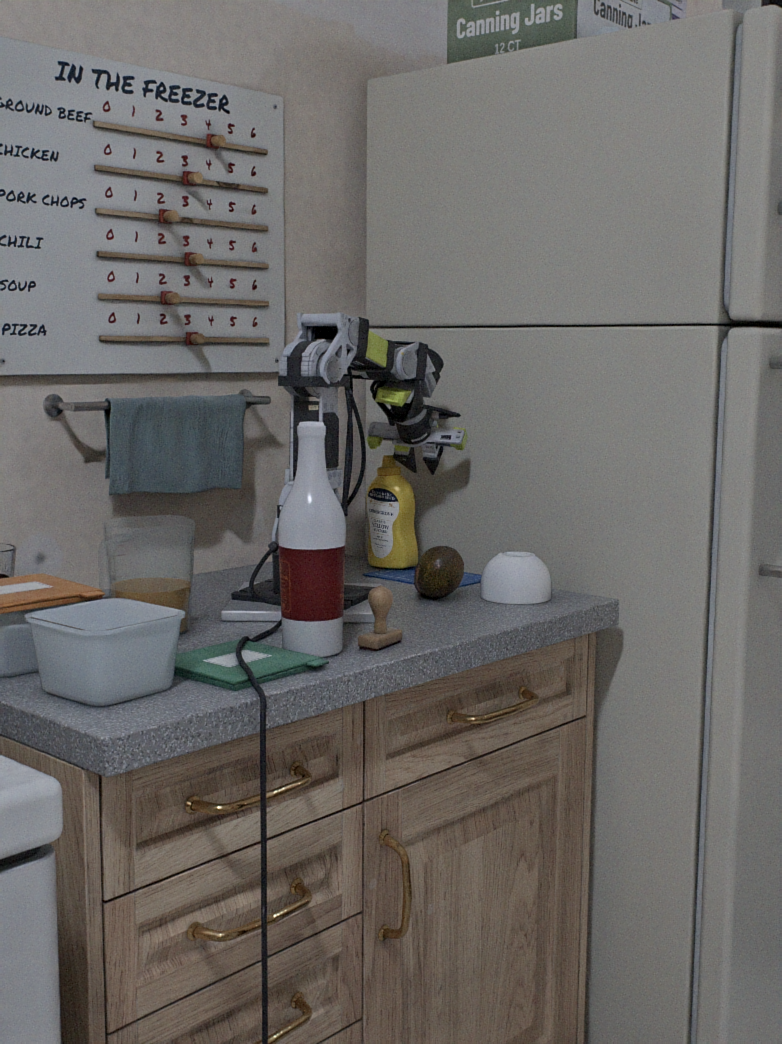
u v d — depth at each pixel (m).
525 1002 1.840
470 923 1.715
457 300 2.062
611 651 1.925
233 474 1.982
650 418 1.837
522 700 1.762
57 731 1.228
